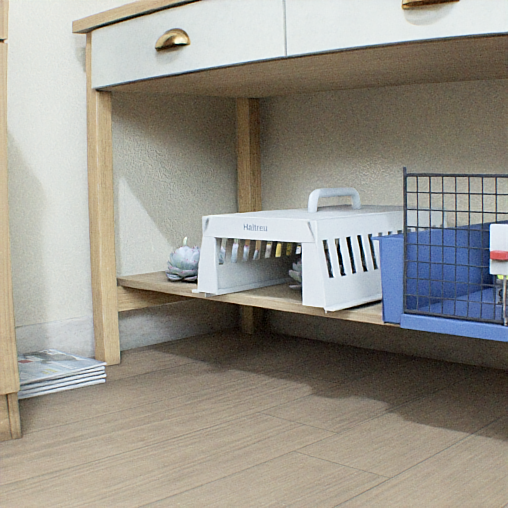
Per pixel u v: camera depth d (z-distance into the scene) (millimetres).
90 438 1300
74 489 1073
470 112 1691
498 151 1651
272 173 2133
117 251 1960
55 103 1802
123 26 1623
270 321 2166
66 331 1847
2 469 1138
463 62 1335
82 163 1870
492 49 1166
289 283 1697
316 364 1794
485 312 1234
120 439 1297
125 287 1848
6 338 1242
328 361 1819
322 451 1227
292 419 1397
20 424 1288
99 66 1695
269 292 1581
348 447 1240
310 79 1646
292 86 1790
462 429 1294
